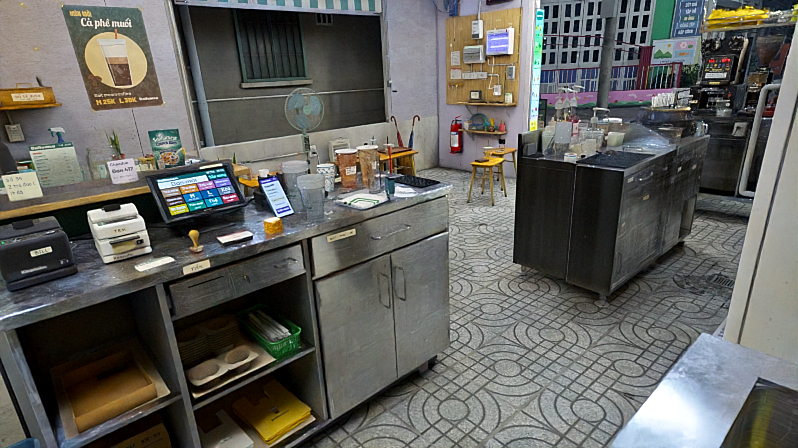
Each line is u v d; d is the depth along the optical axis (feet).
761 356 2.844
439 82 20.573
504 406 6.380
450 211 15.012
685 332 7.907
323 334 5.329
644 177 8.425
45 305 3.437
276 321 5.775
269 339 5.301
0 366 5.115
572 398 6.479
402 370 6.466
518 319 8.509
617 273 8.495
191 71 16.333
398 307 6.117
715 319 8.256
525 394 6.592
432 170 21.093
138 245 4.223
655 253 10.070
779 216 5.056
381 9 17.770
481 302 9.174
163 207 4.598
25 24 11.034
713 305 8.712
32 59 11.242
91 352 5.158
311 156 16.885
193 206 4.747
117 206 4.277
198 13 16.093
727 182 12.597
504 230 13.072
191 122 13.945
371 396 6.462
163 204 4.612
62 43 11.547
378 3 17.616
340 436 5.995
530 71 17.133
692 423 2.352
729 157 12.419
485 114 19.128
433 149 21.415
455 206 15.521
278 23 17.993
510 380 6.892
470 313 8.787
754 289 5.404
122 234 4.140
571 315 8.567
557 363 7.232
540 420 6.109
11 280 3.639
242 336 5.664
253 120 18.237
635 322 8.258
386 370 6.232
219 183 5.018
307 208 4.960
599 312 8.628
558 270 9.323
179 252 4.324
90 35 11.870
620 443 2.246
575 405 6.347
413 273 6.172
